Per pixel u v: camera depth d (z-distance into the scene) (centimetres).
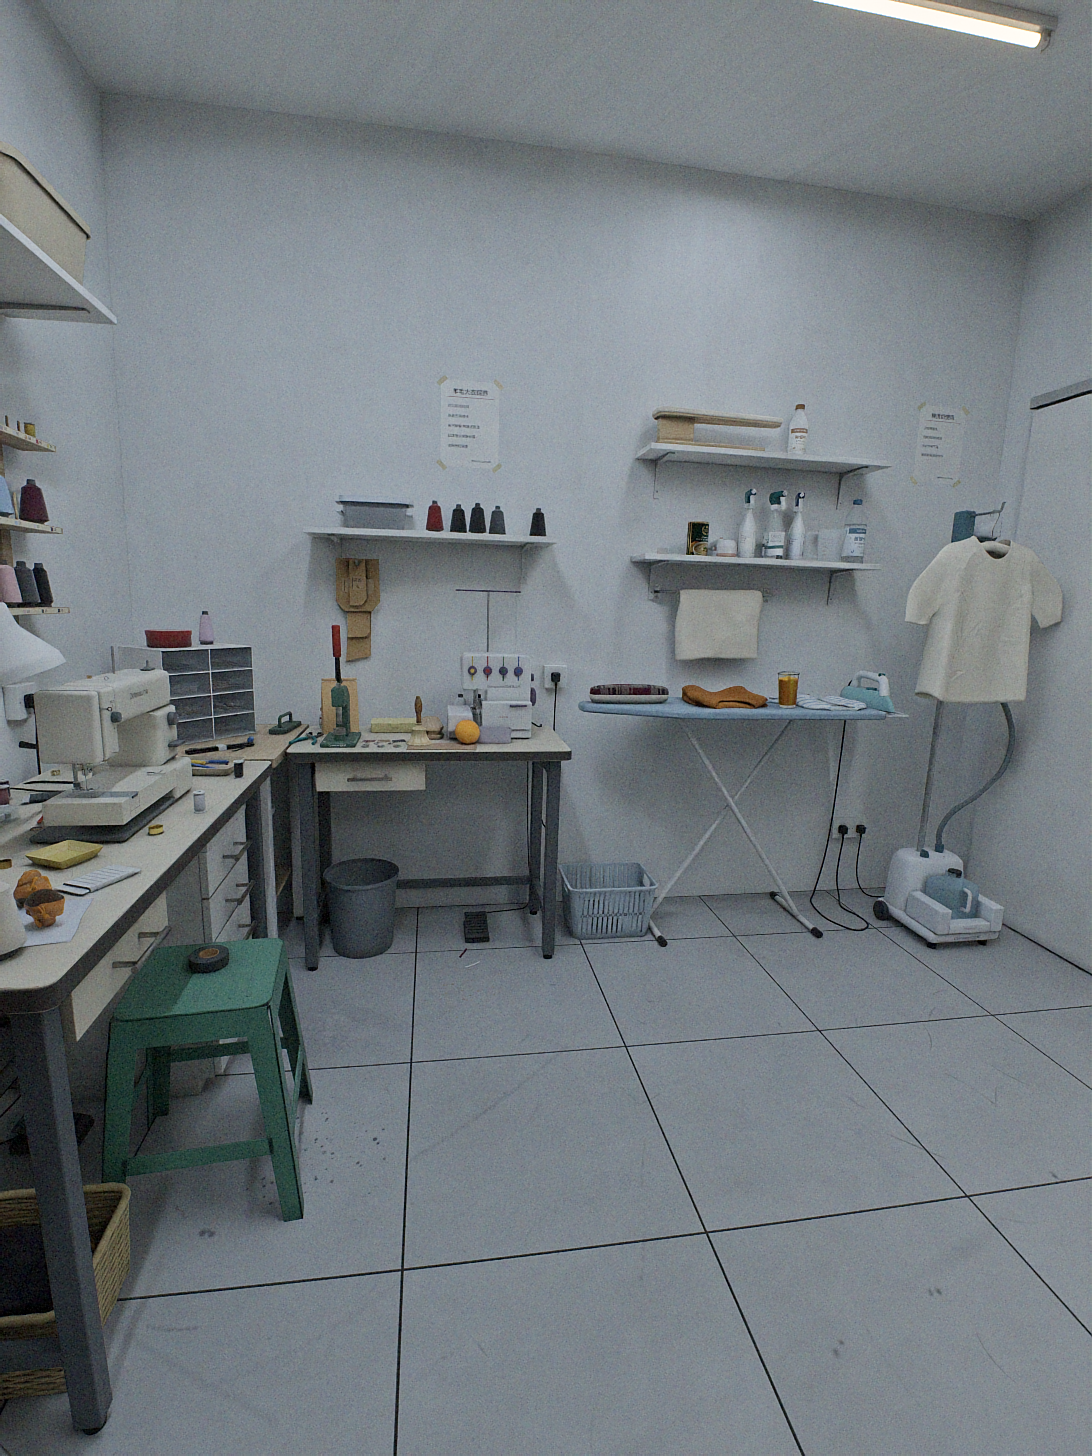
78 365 202.7
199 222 222.4
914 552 284.3
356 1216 137.3
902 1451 99.6
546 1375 109.3
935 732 266.8
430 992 218.2
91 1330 95.7
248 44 192.0
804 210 251.9
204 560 241.9
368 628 252.7
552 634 266.6
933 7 169.0
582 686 272.4
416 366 241.1
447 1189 144.6
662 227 245.3
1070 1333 117.0
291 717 248.6
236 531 241.8
